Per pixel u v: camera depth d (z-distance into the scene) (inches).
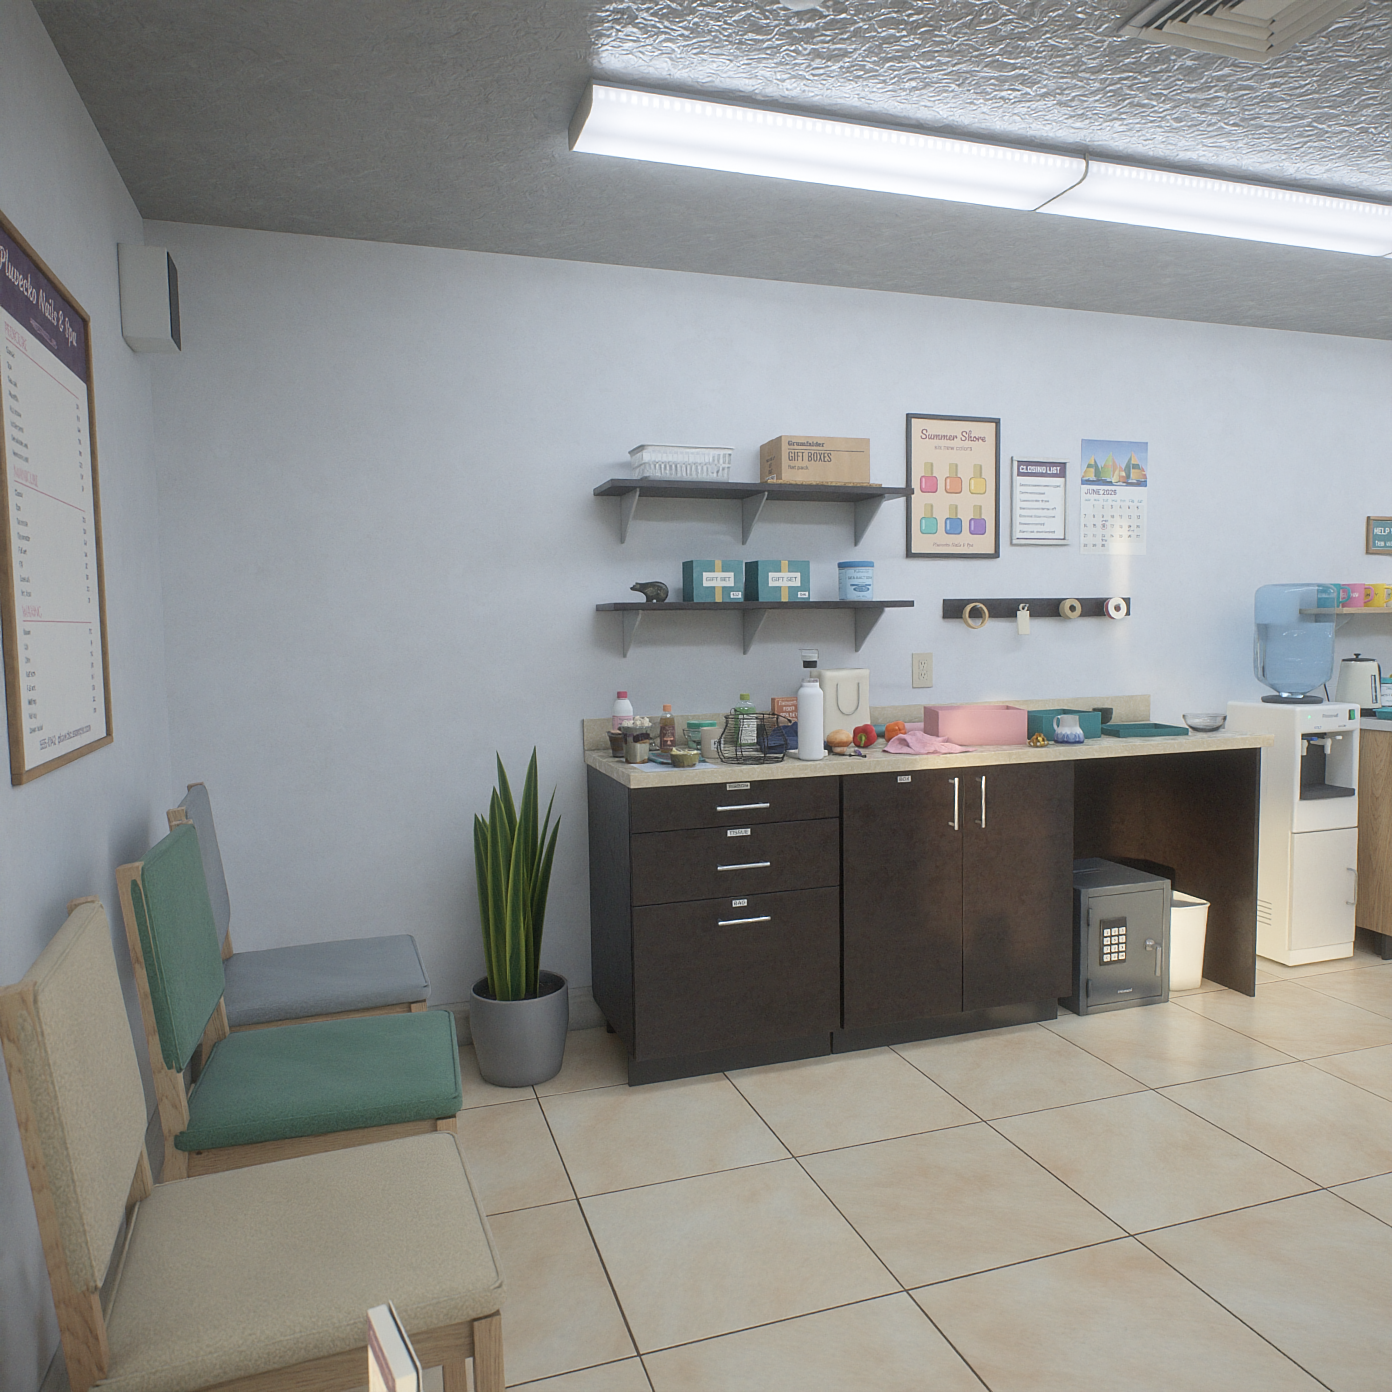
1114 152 98.33
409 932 124.28
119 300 97.58
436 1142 64.68
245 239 113.96
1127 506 153.10
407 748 122.85
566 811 129.41
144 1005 66.11
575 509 127.36
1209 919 145.16
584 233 116.70
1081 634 152.06
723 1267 82.34
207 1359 46.17
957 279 134.30
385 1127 70.94
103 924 56.71
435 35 77.27
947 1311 76.71
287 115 88.96
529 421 124.92
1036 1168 96.49
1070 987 129.31
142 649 102.03
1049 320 146.95
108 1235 46.70
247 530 115.88
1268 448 160.85
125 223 101.73
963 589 145.32
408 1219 56.02
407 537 121.33
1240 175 103.87
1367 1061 118.56
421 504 121.59
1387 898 152.20
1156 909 135.97
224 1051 79.01
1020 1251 83.85
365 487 119.52
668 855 111.47
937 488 142.74
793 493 128.44
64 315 76.92
